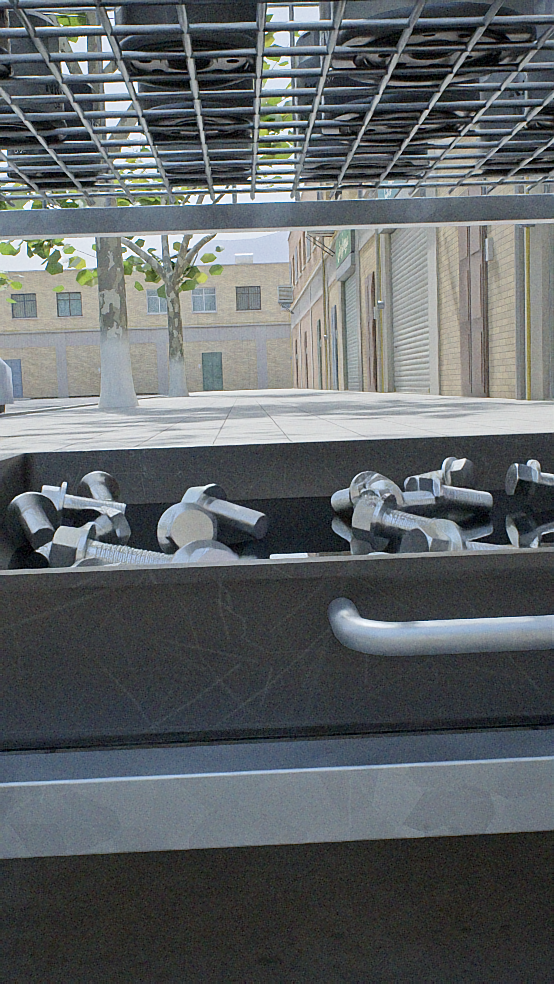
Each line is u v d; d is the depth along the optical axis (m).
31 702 0.260
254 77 0.451
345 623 0.236
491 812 0.247
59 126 0.541
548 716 0.266
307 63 0.646
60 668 0.259
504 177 0.696
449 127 0.575
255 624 0.260
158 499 0.775
